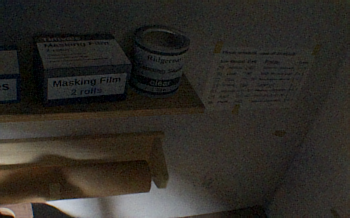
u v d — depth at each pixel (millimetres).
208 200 1460
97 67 781
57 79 765
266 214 1622
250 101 1191
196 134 1220
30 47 889
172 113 876
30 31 864
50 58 774
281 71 1150
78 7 862
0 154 1032
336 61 1192
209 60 1057
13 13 826
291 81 1186
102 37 874
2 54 794
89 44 841
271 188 1531
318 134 1326
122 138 1119
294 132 1351
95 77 794
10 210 1125
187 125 1186
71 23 882
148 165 1115
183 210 1457
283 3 1004
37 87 835
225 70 1091
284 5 1009
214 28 997
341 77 1214
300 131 1357
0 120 761
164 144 1209
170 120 1154
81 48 823
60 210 1272
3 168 1066
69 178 1035
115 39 879
